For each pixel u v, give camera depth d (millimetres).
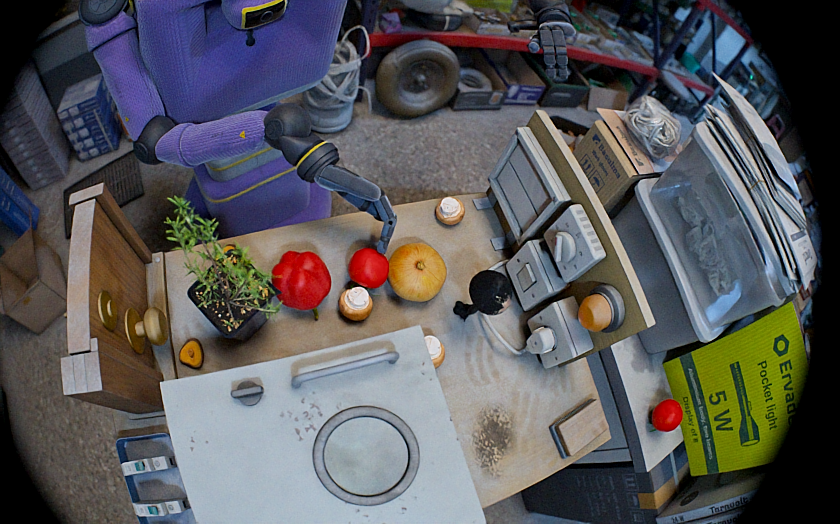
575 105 2153
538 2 557
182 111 636
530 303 592
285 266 526
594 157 626
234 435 370
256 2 488
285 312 571
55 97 1234
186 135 544
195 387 382
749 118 366
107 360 312
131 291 453
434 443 406
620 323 449
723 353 454
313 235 632
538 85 1984
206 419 370
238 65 631
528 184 576
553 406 578
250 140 515
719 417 456
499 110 1993
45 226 1246
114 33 406
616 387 590
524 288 601
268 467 362
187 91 597
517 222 630
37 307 970
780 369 329
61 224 1272
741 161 375
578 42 1789
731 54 2899
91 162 1431
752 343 391
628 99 2448
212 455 354
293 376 411
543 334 536
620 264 442
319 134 1696
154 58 477
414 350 448
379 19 1523
